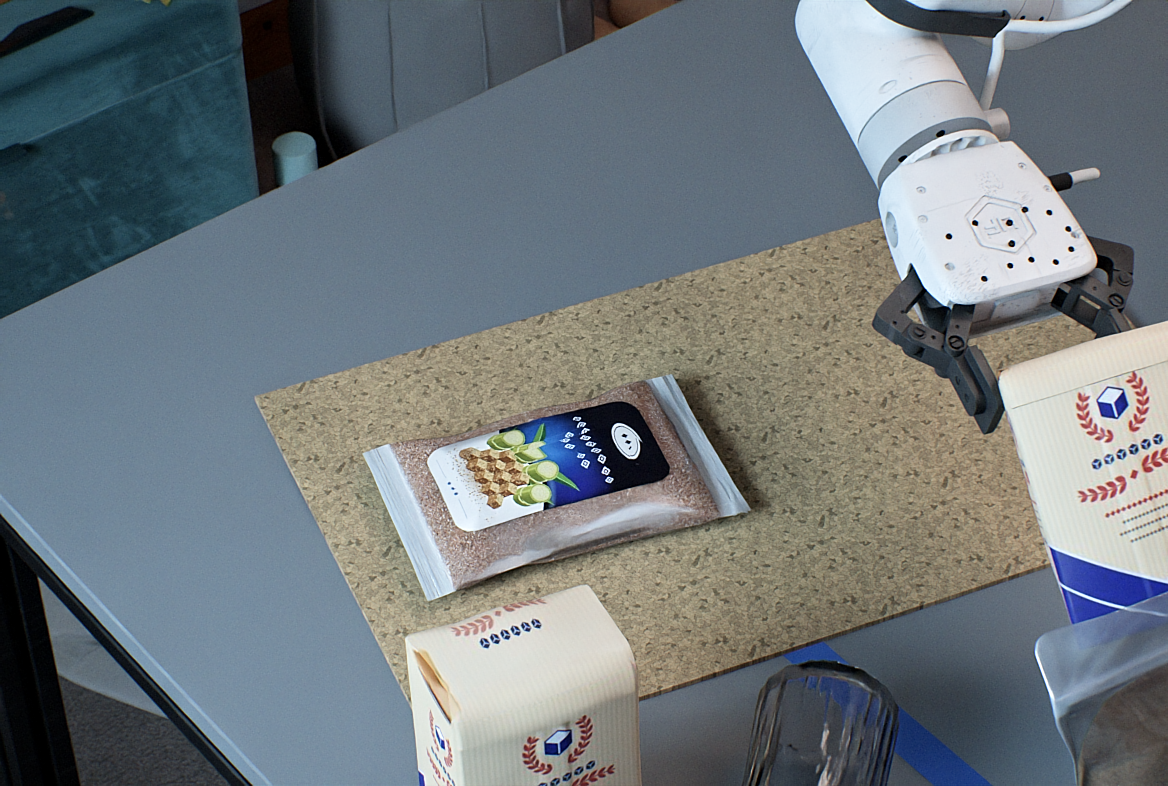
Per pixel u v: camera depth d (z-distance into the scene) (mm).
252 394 2028
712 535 1903
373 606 1866
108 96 3193
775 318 2062
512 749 1604
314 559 1905
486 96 2278
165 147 3279
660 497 1892
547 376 2025
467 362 2038
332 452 1974
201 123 3292
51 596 3160
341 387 2023
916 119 1778
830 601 1856
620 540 1888
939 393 1998
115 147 3237
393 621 1855
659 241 2138
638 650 1830
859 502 1922
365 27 3504
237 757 1788
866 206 2161
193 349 2065
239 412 2014
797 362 2027
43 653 2203
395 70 3524
